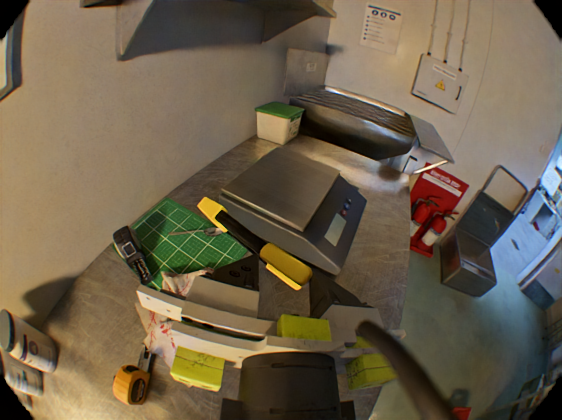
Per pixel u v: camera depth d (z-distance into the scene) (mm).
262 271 422
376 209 602
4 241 105
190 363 87
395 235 530
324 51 1172
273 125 782
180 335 85
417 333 1029
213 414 201
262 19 539
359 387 84
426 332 1025
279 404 62
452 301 1186
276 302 375
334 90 1320
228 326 96
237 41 515
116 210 407
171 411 186
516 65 425
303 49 911
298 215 410
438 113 1067
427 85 923
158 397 199
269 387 71
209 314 98
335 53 1176
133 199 450
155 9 235
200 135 595
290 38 755
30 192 168
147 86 350
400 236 529
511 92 587
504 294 1145
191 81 459
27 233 170
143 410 167
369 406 221
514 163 835
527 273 1065
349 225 474
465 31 562
